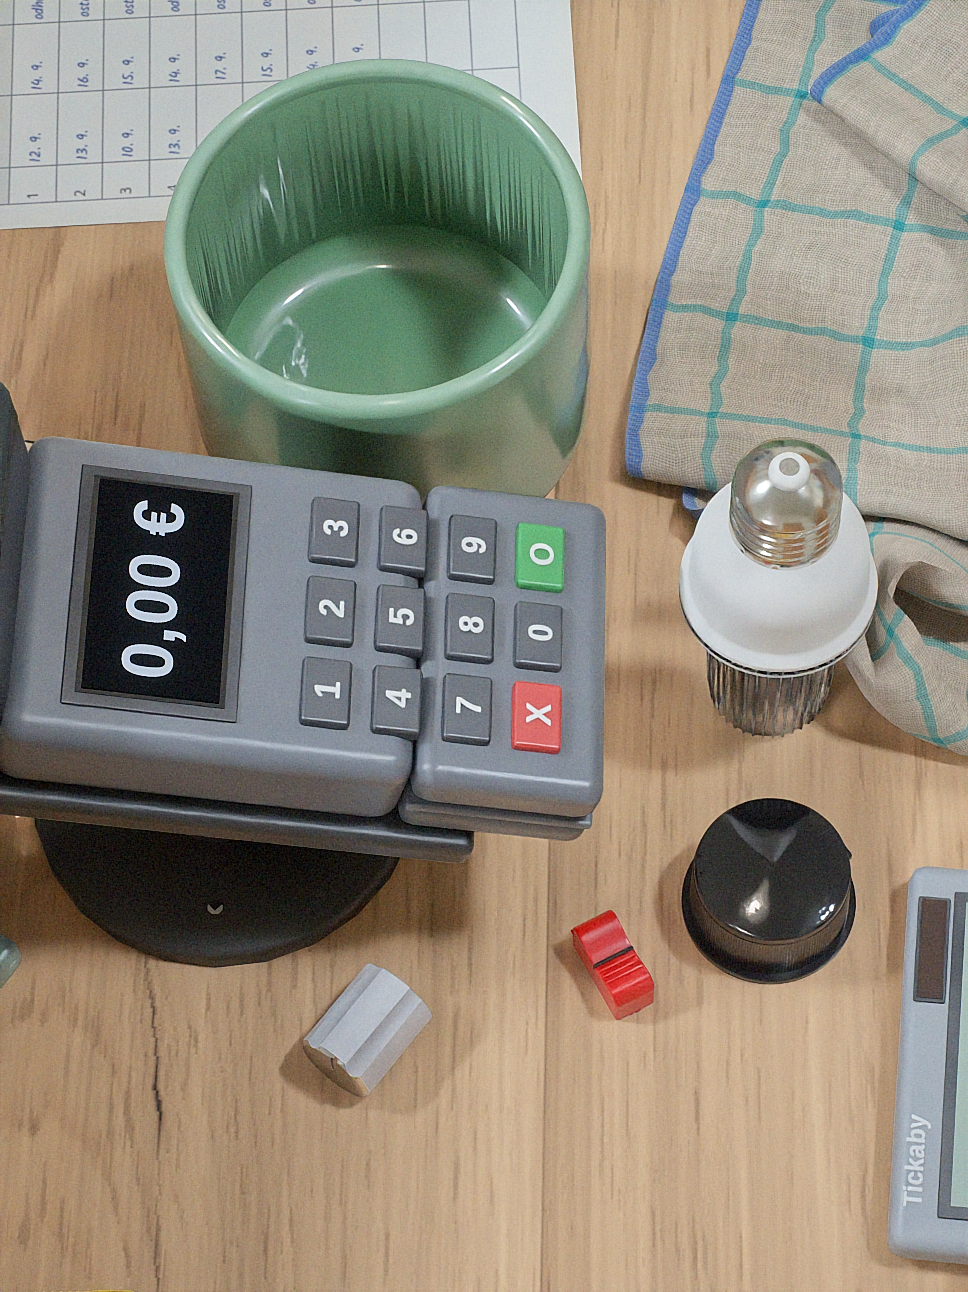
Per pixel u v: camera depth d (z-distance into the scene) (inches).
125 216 36.88
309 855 32.99
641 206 36.76
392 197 35.05
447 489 31.08
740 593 30.88
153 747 29.33
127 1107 32.21
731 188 36.77
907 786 33.50
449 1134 31.99
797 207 36.60
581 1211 31.61
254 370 31.61
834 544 30.78
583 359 33.37
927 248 36.26
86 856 33.11
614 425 35.50
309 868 32.95
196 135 37.35
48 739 29.17
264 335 35.40
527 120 32.83
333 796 30.02
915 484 34.13
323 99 33.34
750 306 36.07
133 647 29.56
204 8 38.16
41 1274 31.48
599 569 31.06
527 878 33.17
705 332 35.89
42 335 36.23
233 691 29.62
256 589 30.16
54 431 35.67
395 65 33.17
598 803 30.22
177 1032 32.54
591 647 30.65
